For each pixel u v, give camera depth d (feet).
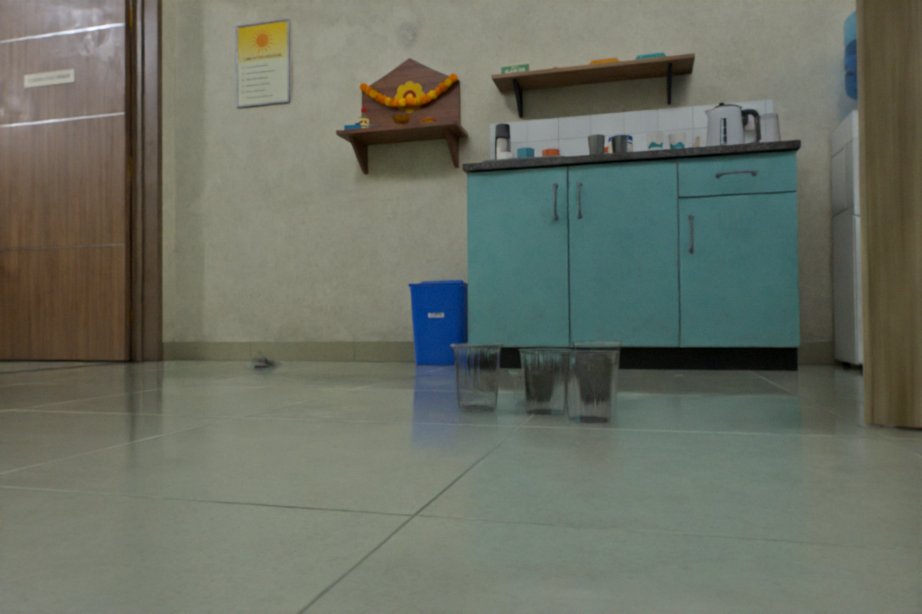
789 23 9.744
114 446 3.619
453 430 4.040
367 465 3.070
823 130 9.607
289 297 11.761
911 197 3.943
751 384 6.705
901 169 3.972
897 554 1.855
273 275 11.848
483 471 2.924
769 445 3.469
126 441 3.759
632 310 8.726
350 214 11.485
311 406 5.261
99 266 12.032
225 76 12.161
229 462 3.165
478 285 9.263
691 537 2.014
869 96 4.066
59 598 1.608
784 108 9.744
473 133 10.945
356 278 11.438
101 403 5.593
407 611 1.516
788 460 3.098
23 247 12.480
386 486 2.673
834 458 3.133
